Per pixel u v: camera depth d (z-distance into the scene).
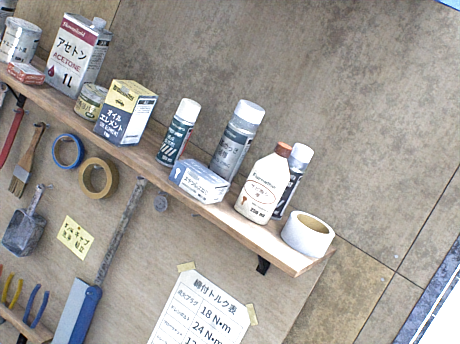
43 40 1.812
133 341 1.708
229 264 1.557
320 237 1.341
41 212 1.813
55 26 1.789
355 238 1.456
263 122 1.532
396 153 1.398
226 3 1.548
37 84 1.594
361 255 1.453
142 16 1.658
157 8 1.636
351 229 1.458
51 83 1.634
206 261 1.585
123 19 1.685
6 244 1.810
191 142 1.633
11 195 1.859
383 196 1.419
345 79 1.434
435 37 1.341
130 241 1.684
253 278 1.531
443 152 1.354
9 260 1.886
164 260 1.641
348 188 1.453
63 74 1.615
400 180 1.399
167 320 1.651
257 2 1.512
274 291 1.510
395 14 1.373
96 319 1.758
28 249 1.785
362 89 1.419
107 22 1.709
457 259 1.354
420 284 1.400
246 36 1.533
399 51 1.376
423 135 1.369
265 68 1.518
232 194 1.488
